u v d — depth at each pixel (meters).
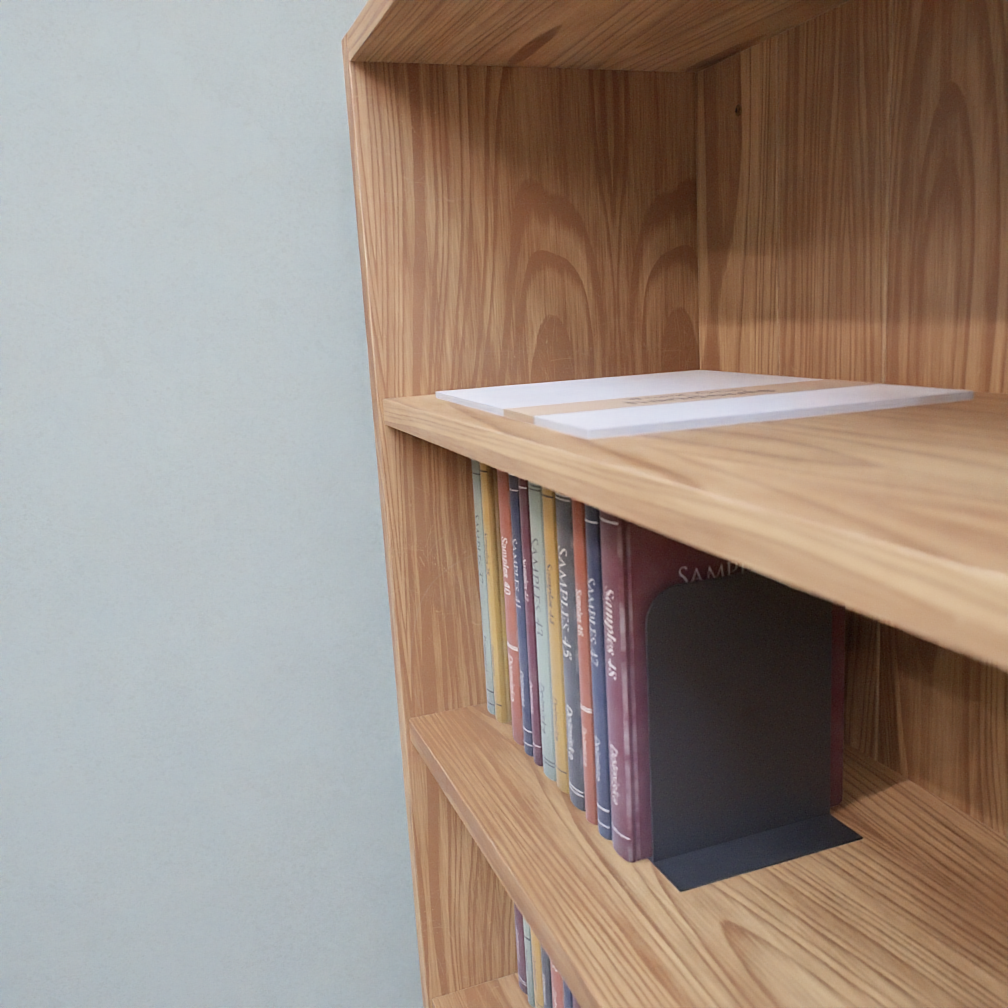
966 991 0.423
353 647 0.844
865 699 0.638
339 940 0.886
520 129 0.699
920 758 0.596
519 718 0.683
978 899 0.485
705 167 0.740
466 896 0.789
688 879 0.514
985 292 0.508
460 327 0.708
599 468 0.360
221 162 0.742
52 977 0.799
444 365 0.708
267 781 0.836
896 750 0.616
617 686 0.516
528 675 0.656
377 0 0.563
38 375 0.721
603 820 0.556
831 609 0.546
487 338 0.717
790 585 0.533
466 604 0.746
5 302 0.706
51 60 0.691
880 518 0.245
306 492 0.807
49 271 0.713
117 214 0.722
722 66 0.703
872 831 0.552
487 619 0.727
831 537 0.238
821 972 0.440
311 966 0.880
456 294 0.703
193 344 0.756
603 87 0.716
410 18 0.564
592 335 0.746
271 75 0.744
